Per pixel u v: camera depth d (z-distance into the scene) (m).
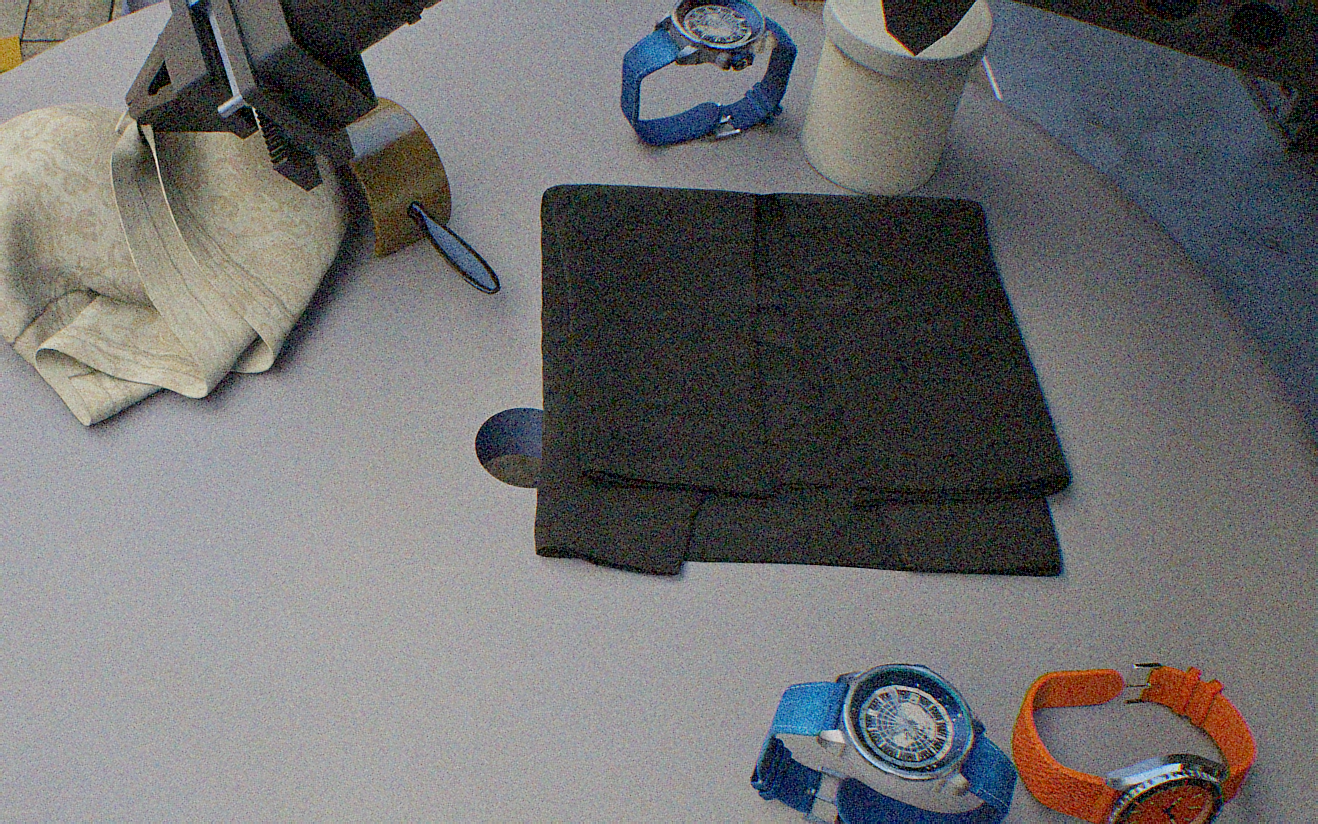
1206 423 0.681
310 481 0.678
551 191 0.754
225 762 0.603
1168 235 0.753
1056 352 0.707
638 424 0.676
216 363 0.695
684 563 0.648
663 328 0.709
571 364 0.699
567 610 0.637
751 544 0.649
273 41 0.624
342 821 0.588
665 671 0.619
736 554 0.647
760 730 0.603
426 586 0.646
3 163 0.698
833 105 0.747
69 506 0.674
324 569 0.652
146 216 0.710
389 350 0.719
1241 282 0.974
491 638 0.631
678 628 0.630
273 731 0.610
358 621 0.637
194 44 0.642
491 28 0.849
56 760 0.606
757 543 0.649
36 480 0.683
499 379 0.707
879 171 0.756
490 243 0.756
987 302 0.708
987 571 0.636
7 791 0.599
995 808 0.540
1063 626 0.624
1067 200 0.764
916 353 0.697
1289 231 1.000
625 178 0.779
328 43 0.644
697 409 0.682
